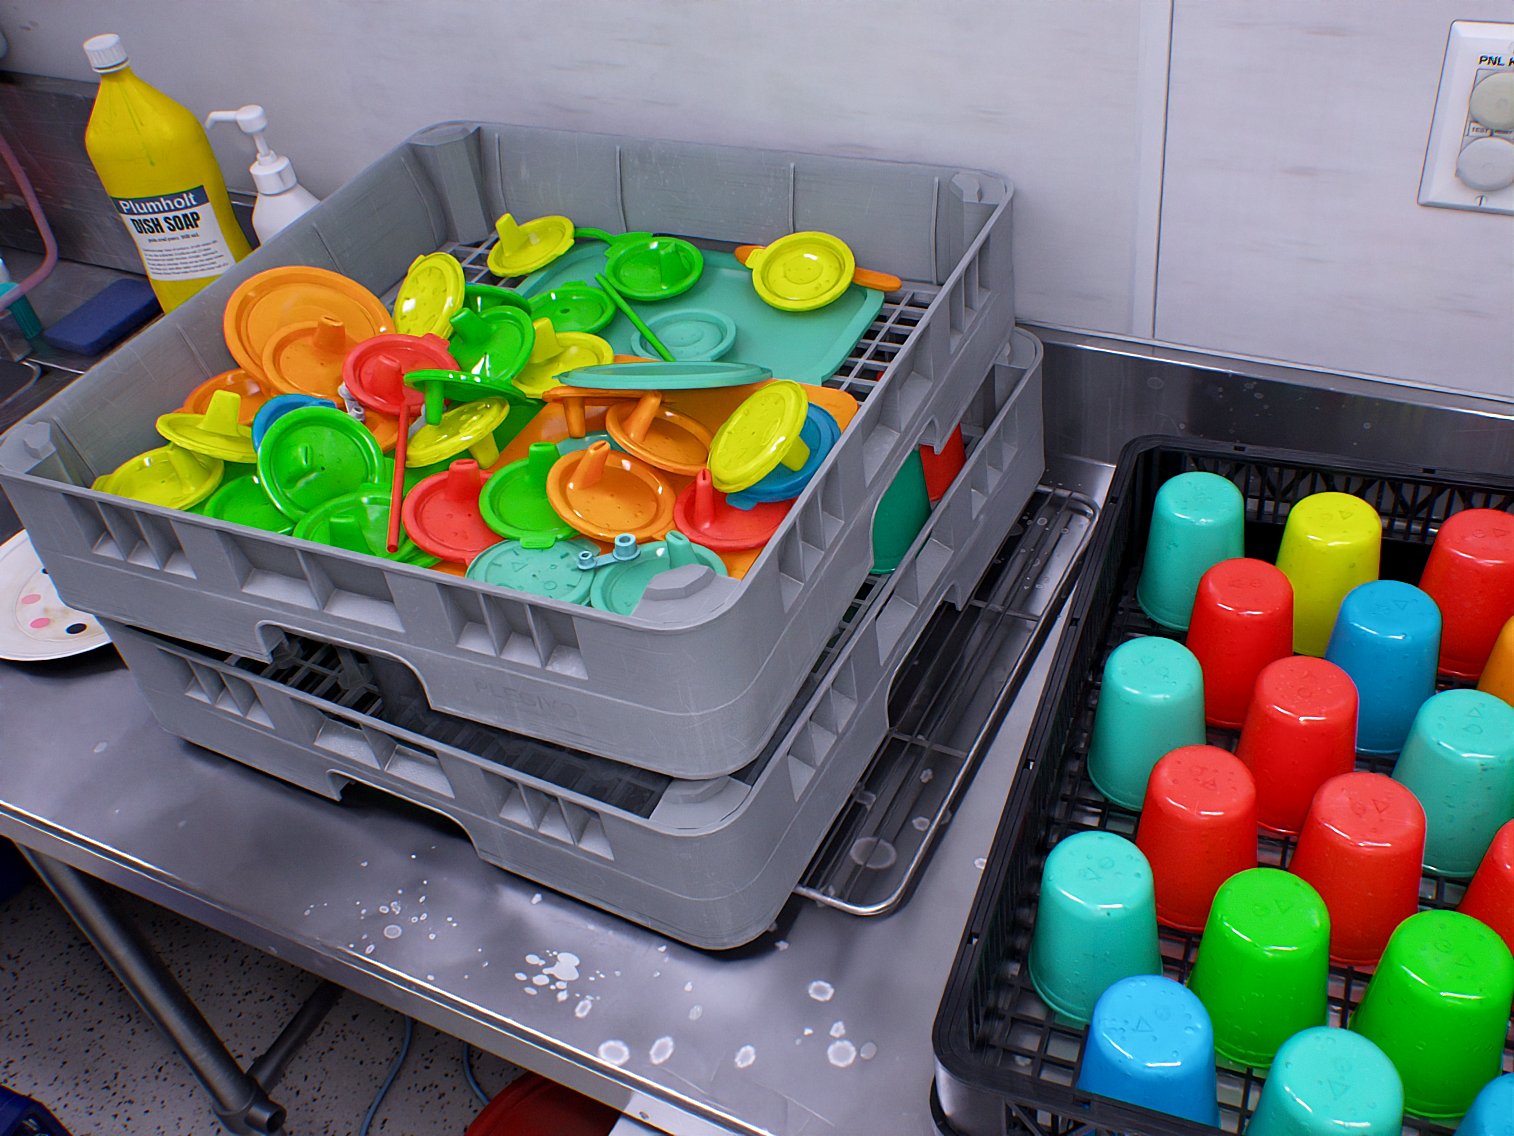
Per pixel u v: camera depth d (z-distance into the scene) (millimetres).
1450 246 927
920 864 891
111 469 958
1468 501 937
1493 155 866
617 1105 842
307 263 1091
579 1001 852
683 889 817
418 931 902
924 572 970
